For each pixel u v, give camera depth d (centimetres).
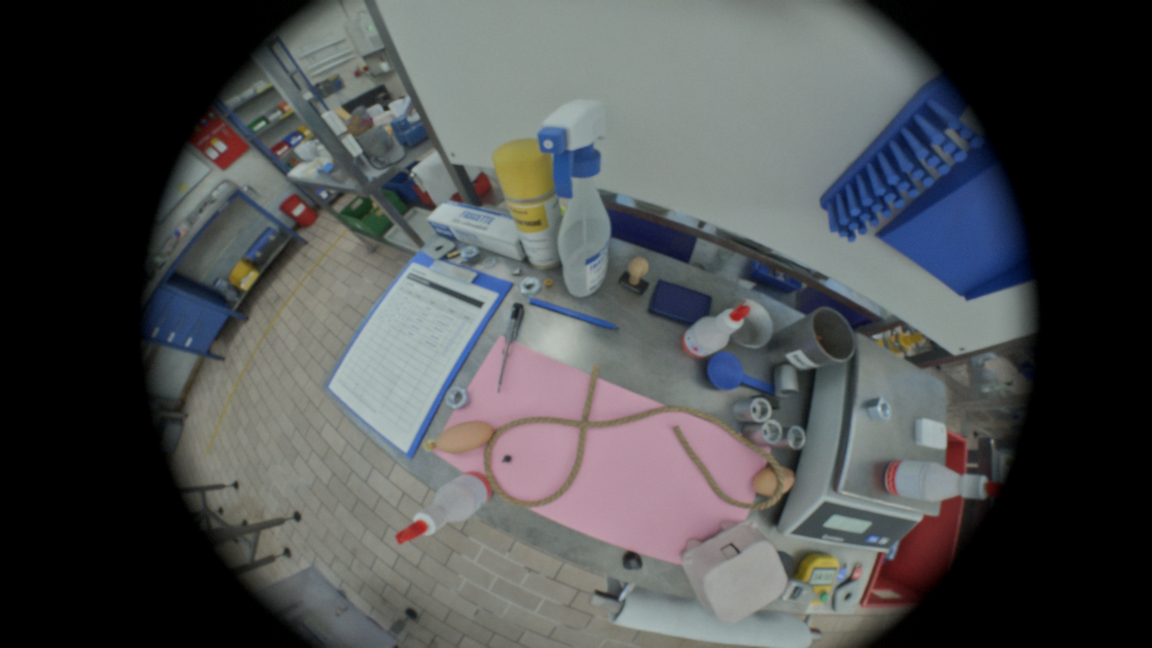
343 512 83.9
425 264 38.5
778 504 23.1
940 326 17.5
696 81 13.3
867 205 11.1
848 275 21.6
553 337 33.2
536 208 25.8
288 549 66.4
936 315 17.0
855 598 14.3
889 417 17.7
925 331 19.6
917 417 18.5
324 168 64.7
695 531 22.4
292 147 123.2
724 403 29.2
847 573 17.0
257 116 90.3
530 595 74.2
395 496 91.4
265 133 105.3
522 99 19.8
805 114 11.6
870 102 8.2
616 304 35.2
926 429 16.8
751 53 9.7
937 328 18.0
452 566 78.4
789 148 14.6
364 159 71.5
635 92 16.0
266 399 106.7
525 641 62.1
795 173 16.2
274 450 92.9
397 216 80.6
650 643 61.4
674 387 30.3
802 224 20.1
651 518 23.4
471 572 77.9
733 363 30.4
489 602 71.3
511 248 35.8
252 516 70.2
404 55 15.9
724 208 23.5
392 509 88.3
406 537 12.7
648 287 36.4
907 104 6.3
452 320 33.9
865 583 15.5
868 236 16.6
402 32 13.2
